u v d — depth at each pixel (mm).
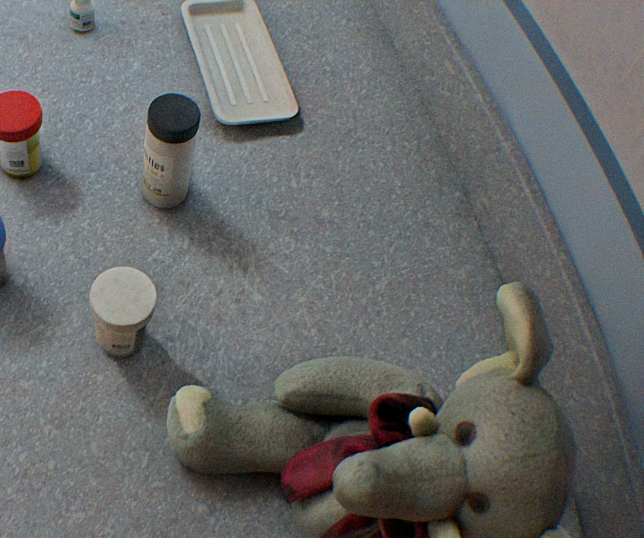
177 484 498
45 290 563
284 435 464
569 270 469
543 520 309
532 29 465
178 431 470
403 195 592
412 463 335
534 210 493
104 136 624
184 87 646
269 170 605
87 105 639
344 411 454
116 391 528
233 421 473
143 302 480
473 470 320
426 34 598
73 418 520
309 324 545
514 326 324
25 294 562
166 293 559
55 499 497
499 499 314
